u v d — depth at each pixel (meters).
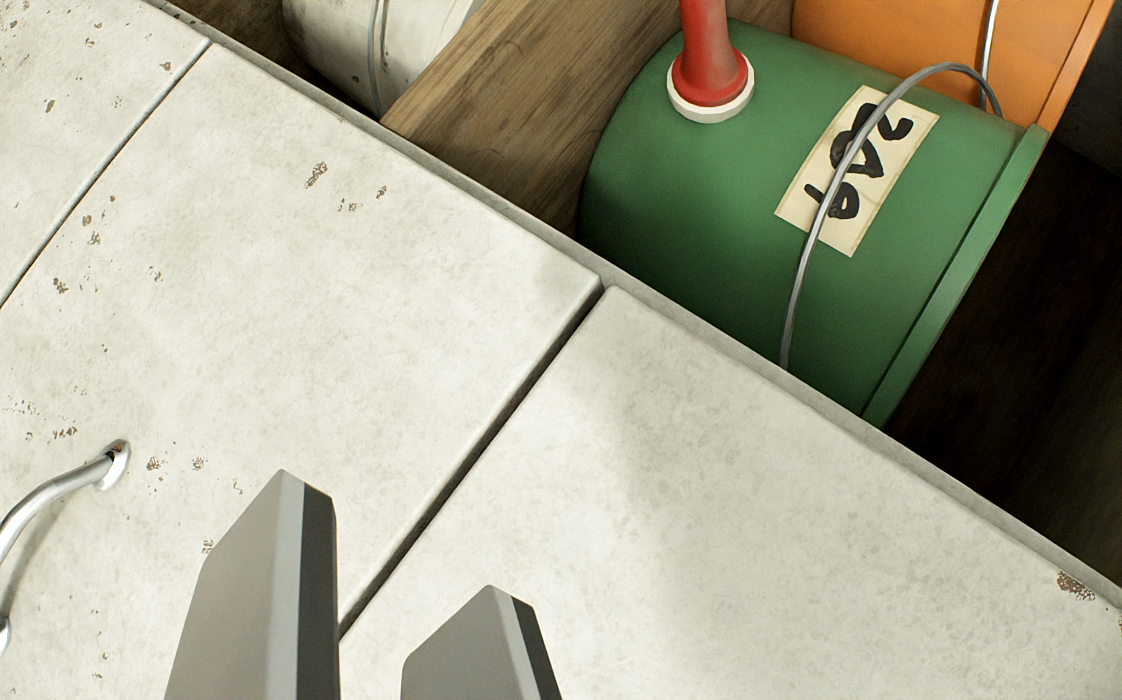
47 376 0.352
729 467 0.278
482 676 0.100
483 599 0.110
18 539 0.326
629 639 0.265
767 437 0.279
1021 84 0.564
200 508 0.313
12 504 0.333
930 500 0.261
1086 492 0.488
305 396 0.320
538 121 0.465
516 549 0.283
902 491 0.264
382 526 0.296
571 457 0.291
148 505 0.318
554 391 0.300
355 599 0.290
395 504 0.297
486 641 0.103
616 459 0.287
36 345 0.360
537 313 0.312
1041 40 0.543
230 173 0.368
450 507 0.293
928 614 0.248
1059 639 0.235
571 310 0.311
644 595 0.269
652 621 0.266
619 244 0.543
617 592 0.272
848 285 0.447
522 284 0.317
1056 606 0.239
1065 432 0.660
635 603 0.269
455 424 0.304
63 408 0.344
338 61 0.708
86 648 0.301
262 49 0.747
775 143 0.474
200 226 0.361
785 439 0.278
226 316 0.341
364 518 0.298
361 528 0.297
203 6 0.667
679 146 0.500
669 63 0.517
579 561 0.278
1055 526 0.515
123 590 0.307
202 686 0.077
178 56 0.405
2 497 0.335
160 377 0.337
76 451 0.334
